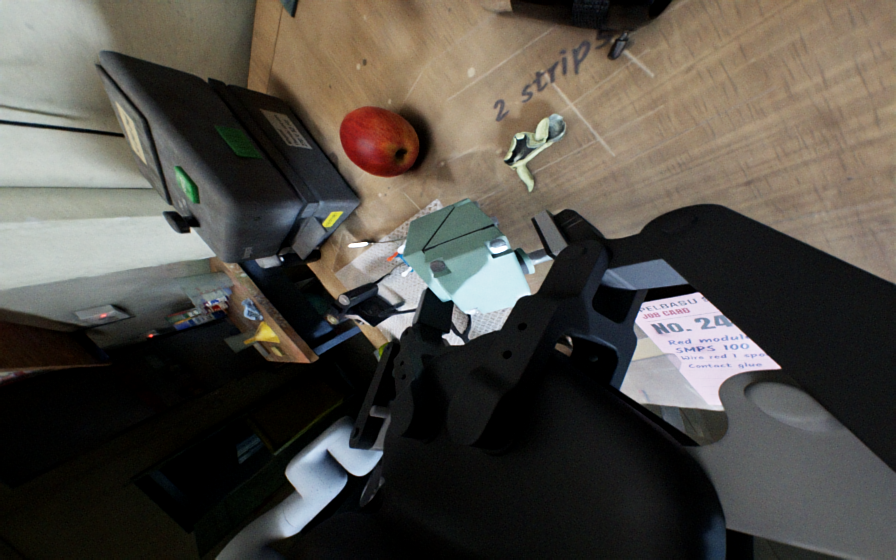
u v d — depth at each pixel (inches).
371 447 3.49
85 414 57.54
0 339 23.15
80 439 55.82
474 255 3.44
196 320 48.09
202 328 77.42
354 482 104.73
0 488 68.24
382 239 13.05
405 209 11.01
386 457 2.70
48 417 54.33
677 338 7.47
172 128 7.63
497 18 6.02
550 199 7.47
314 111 10.99
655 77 5.13
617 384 2.19
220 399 104.71
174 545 82.86
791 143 4.64
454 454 2.00
